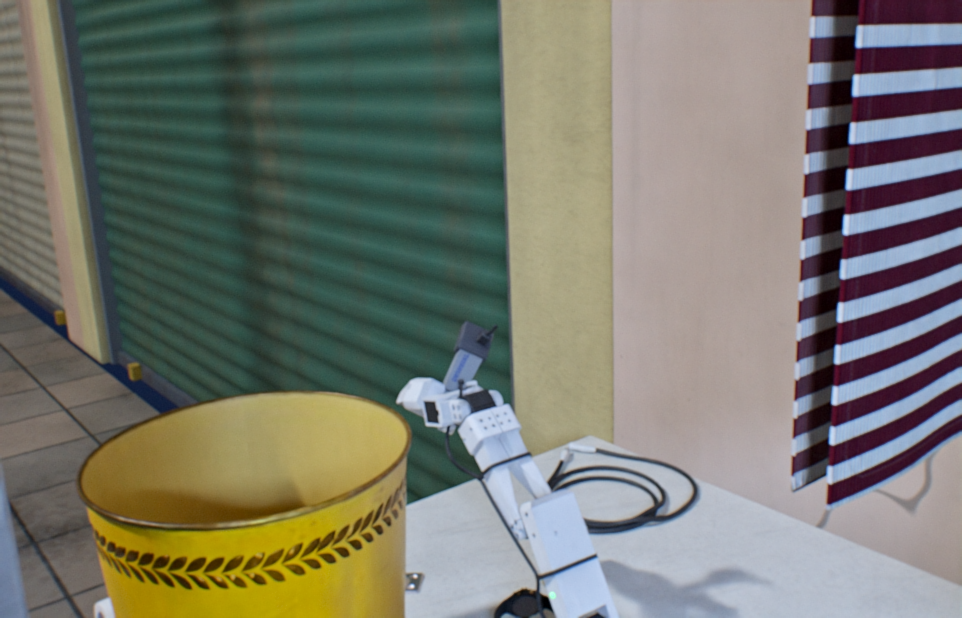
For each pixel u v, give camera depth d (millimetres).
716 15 1358
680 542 1265
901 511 1270
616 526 1302
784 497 1423
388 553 833
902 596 1119
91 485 852
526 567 1220
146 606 767
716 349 1475
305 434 1017
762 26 1301
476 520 1350
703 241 1456
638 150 1528
